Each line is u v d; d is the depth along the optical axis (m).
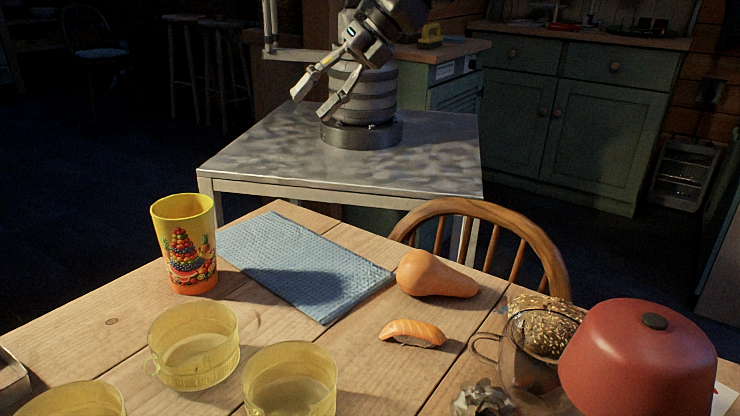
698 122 2.535
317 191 0.964
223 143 3.420
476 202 0.827
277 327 0.624
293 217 0.892
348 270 0.732
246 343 0.597
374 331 0.623
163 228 0.623
